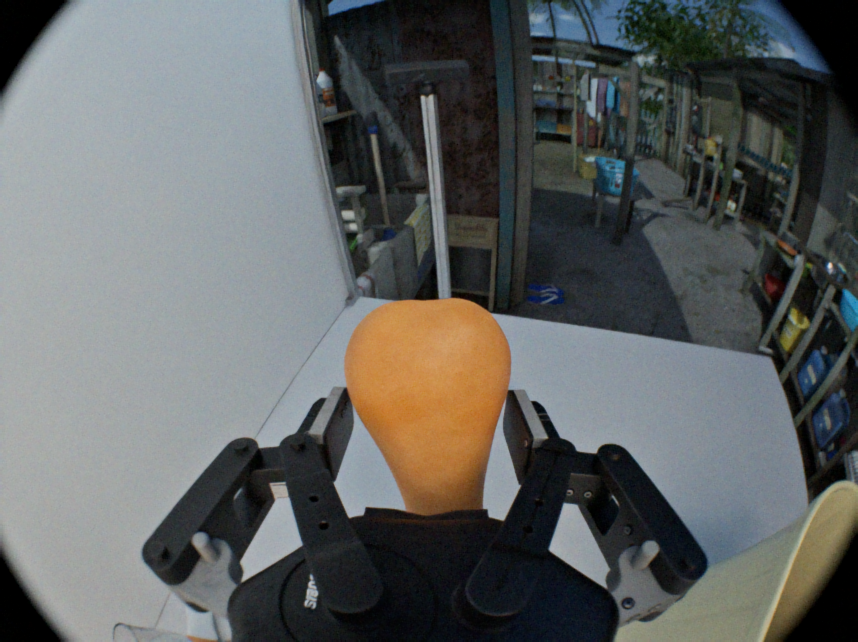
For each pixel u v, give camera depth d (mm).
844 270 677
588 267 2415
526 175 1589
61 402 175
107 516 208
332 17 1202
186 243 343
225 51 285
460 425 108
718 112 2346
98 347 231
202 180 342
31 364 136
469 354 106
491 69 1263
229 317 442
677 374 519
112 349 251
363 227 1257
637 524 60
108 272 236
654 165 5321
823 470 503
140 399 293
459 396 105
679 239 2745
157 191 279
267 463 90
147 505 280
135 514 255
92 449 211
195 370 385
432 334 107
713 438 396
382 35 1245
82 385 207
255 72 356
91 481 198
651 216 3185
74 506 160
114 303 250
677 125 4499
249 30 301
